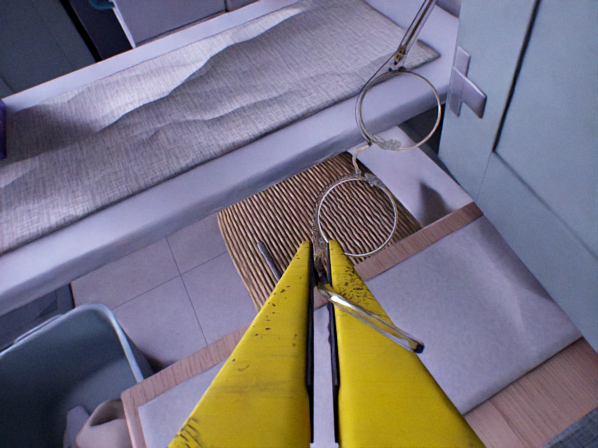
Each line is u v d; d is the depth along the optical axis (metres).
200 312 1.335
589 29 0.224
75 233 0.396
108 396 1.199
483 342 0.335
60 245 0.389
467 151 0.379
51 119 0.506
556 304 0.346
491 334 0.338
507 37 0.280
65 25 1.393
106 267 1.487
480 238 0.393
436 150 0.513
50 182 0.438
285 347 0.131
